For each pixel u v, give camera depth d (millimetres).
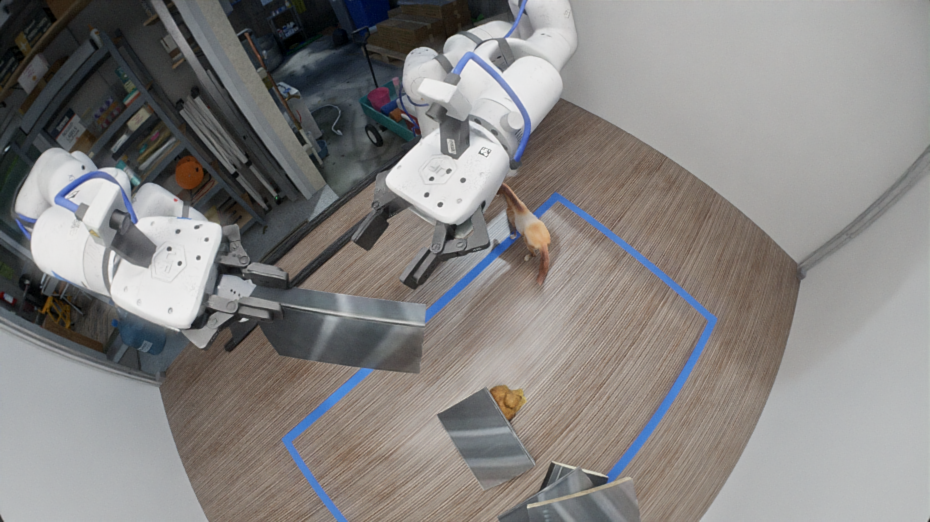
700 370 516
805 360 382
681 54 549
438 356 609
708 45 471
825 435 212
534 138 895
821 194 420
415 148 301
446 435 529
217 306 195
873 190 265
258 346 651
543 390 553
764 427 389
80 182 100
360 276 719
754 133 519
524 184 805
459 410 495
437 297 673
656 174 786
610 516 319
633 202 744
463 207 266
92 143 729
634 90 750
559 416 524
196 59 948
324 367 615
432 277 699
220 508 433
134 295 146
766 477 284
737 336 532
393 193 303
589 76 839
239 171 1941
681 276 628
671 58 581
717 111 576
